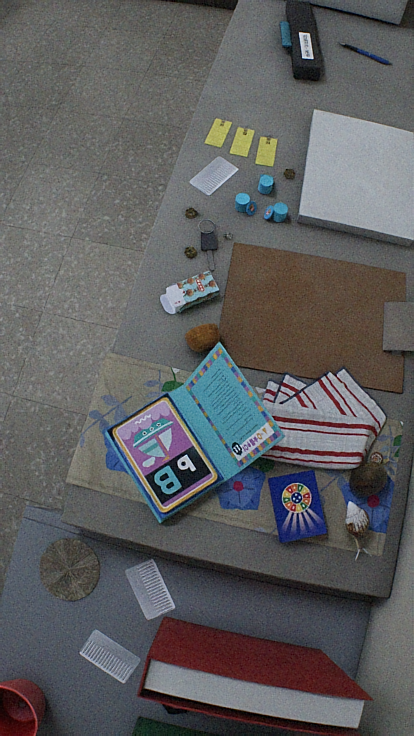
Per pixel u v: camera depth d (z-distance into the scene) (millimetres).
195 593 774
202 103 1005
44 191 1859
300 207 892
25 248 1776
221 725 703
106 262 1760
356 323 844
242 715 496
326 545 731
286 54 1067
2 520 1470
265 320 842
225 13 2246
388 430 788
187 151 960
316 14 1129
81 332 1673
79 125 1972
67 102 2018
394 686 587
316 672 583
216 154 959
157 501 730
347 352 827
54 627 749
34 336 1666
